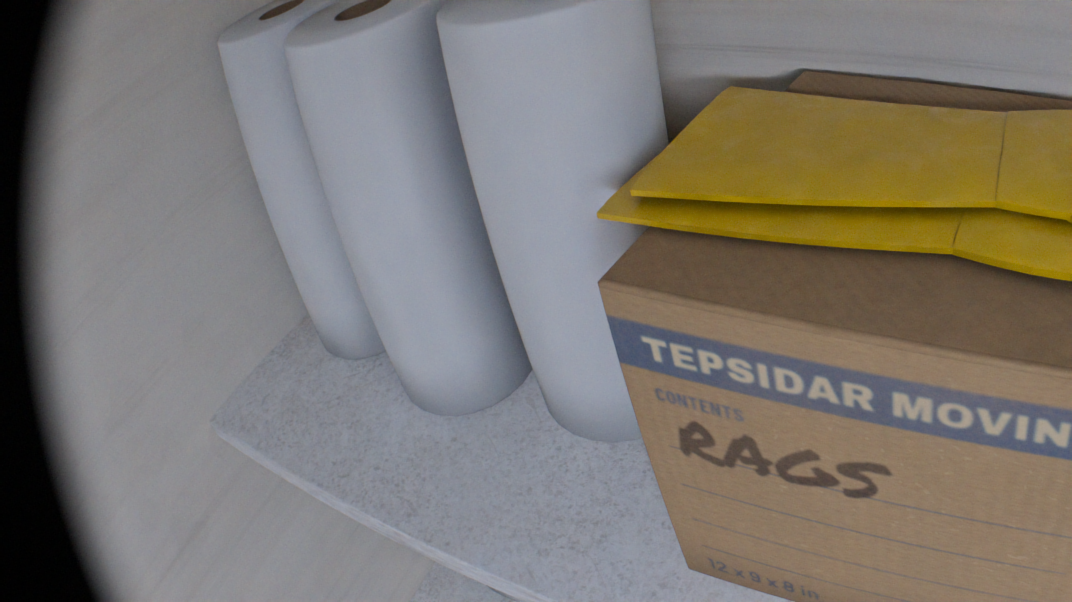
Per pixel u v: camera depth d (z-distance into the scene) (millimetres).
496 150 383
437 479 457
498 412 514
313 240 484
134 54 360
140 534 367
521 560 413
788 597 403
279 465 442
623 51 390
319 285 503
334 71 362
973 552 337
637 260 322
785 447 331
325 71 361
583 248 419
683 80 547
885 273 316
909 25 493
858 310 298
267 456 447
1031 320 293
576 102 380
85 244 331
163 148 407
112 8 327
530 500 452
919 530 338
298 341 558
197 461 447
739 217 337
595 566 416
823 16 501
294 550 557
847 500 340
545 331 449
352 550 642
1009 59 491
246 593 483
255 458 457
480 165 395
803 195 338
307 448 461
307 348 552
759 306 299
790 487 346
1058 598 342
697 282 310
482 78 361
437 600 733
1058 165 353
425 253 442
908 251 324
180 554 410
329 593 598
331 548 611
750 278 313
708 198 340
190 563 420
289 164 450
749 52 525
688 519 387
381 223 418
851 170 353
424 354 473
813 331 291
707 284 310
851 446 319
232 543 476
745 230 331
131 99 365
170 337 425
